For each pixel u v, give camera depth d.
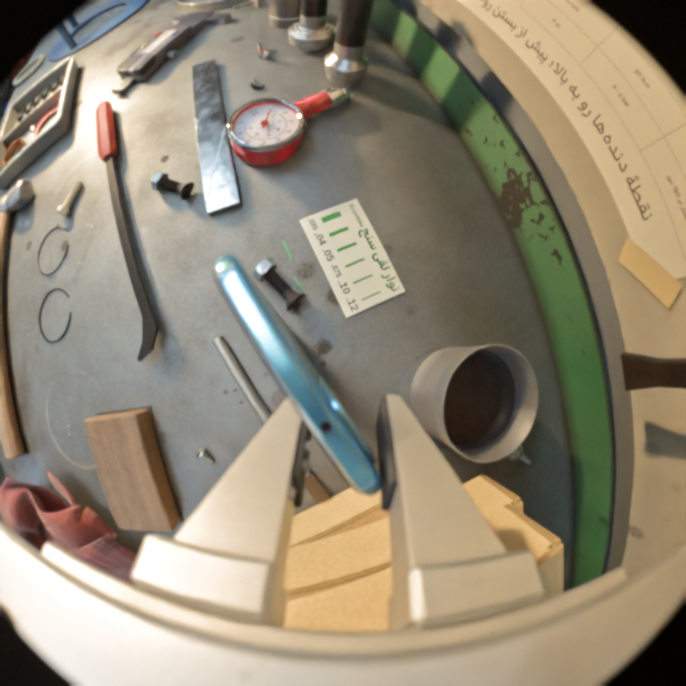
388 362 0.229
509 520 0.120
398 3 0.189
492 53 0.128
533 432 0.240
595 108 0.088
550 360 0.243
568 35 0.068
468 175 0.240
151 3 0.210
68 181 0.204
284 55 0.228
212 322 0.218
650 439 0.126
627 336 0.137
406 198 0.234
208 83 0.212
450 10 0.124
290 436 0.074
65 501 0.197
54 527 0.149
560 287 0.208
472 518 0.053
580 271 0.193
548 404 0.242
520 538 0.104
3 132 0.161
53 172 0.201
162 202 0.215
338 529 0.174
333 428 0.065
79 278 0.206
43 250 0.201
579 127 0.107
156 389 0.212
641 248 0.106
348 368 0.226
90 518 0.178
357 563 0.136
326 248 0.225
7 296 0.194
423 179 0.236
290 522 0.065
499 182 0.226
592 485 0.212
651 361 0.092
